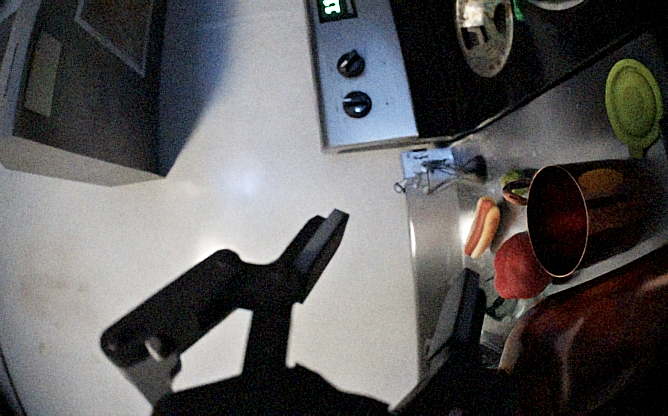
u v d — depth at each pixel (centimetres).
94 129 44.5
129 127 56.4
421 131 58.9
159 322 9.1
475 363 9.6
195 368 65.9
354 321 66.3
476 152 54.3
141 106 61.5
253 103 69.0
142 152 61.6
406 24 60.0
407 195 65.7
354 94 57.6
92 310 66.7
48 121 32.7
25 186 68.7
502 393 8.7
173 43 70.1
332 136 60.3
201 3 70.7
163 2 69.6
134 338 8.4
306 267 11.9
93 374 65.7
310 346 66.0
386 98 58.7
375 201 67.6
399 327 66.1
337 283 66.7
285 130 68.5
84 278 67.2
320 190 67.8
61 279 67.2
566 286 30.8
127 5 52.1
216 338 66.3
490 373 9.8
